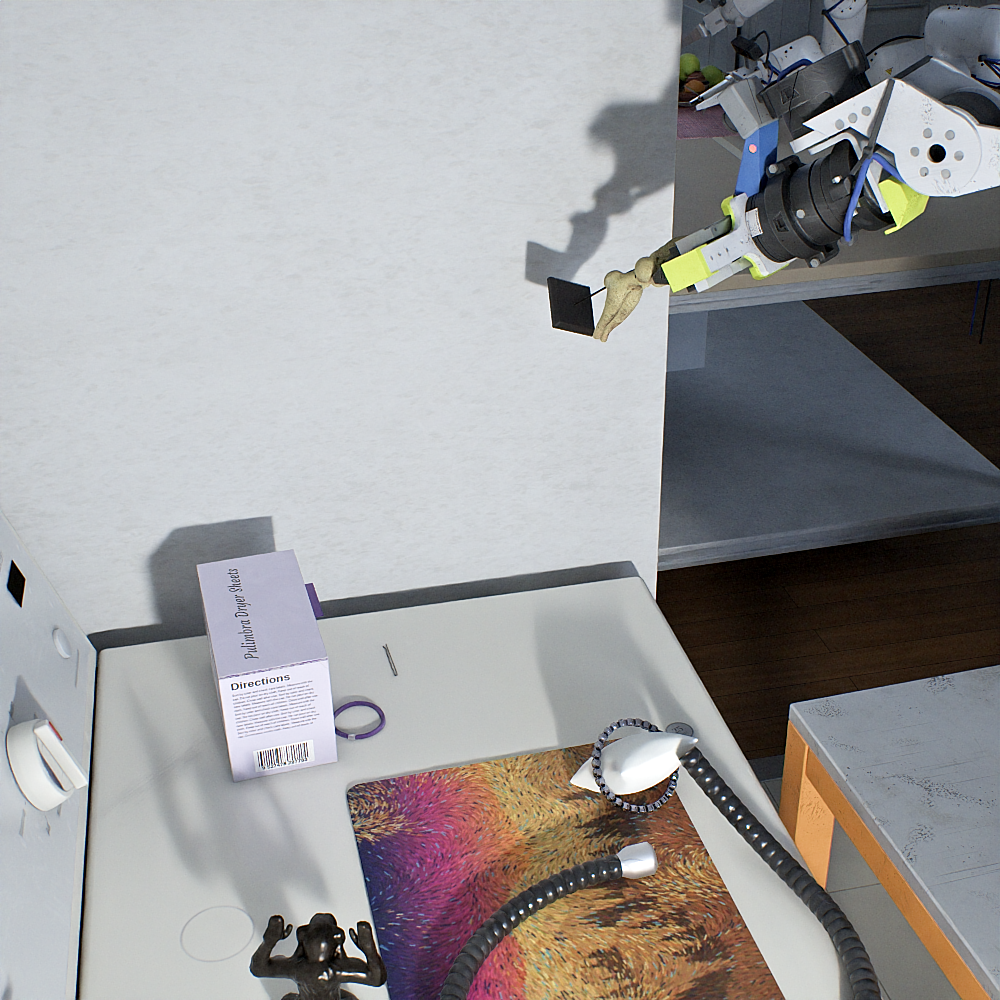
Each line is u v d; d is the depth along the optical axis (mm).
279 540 1320
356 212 1182
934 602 2945
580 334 1283
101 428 1228
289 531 1318
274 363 1233
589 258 1248
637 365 1311
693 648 2819
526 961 950
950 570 3052
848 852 2312
